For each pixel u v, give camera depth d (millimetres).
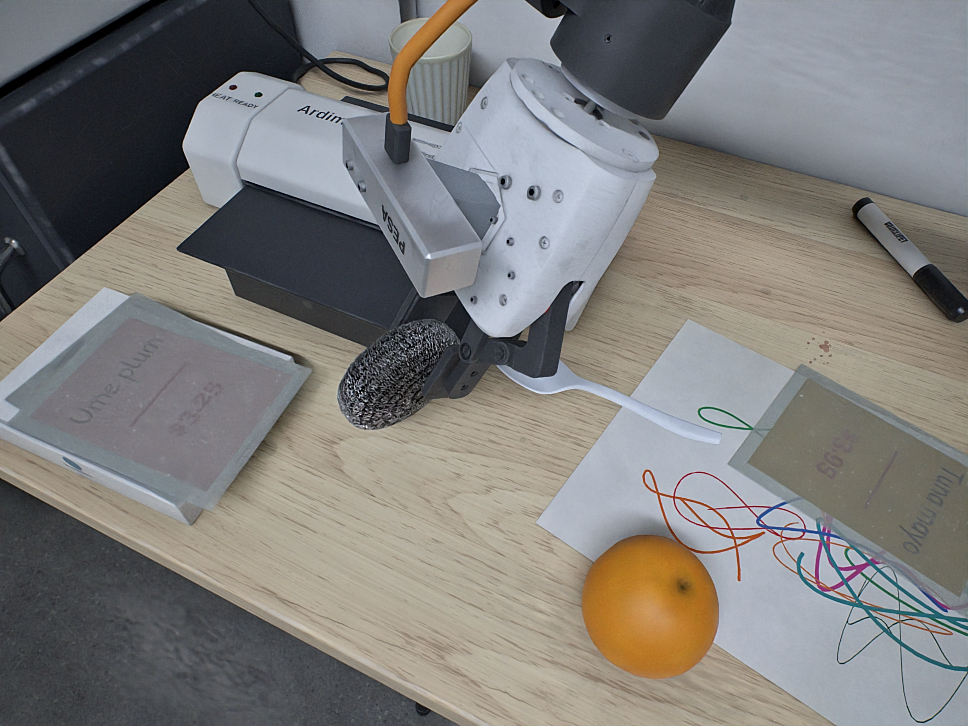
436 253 260
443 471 444
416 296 385
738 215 605
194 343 469
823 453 452
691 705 360
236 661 1069
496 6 660
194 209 604
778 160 648
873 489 436
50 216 575
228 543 413
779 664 372
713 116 644
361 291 489
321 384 487
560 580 401
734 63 602
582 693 363
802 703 361
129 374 452
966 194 596
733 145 656
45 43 541
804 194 624
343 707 1029
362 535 417
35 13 527
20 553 1174
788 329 523
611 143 285
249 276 498
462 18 685
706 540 416
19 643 1083
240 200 550
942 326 526
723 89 622
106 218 626
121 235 582
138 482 406
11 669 1059
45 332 515
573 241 291
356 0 723
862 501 431
